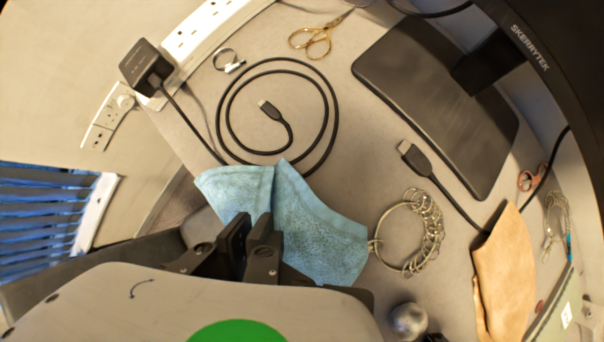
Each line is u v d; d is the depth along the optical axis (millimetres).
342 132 200
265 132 204
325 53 207
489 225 186
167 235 441
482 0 72
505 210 171
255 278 63
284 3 215
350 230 130
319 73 201
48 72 171
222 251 88
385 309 186
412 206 190
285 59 205
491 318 155
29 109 164
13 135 143
